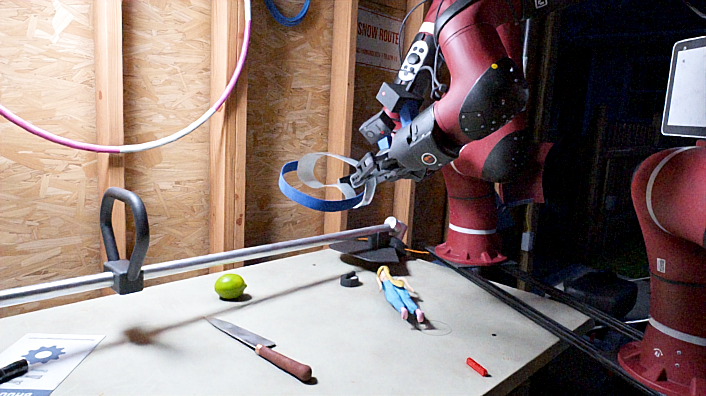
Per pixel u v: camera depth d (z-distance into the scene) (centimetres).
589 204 409.2
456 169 132.7
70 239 127.4
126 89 131.6
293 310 106.9
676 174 67.1
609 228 464.3
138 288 88.0
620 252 457.0
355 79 191.3
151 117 137.5
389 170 84.7
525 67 257.0
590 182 407.2
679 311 77.3
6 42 111.2
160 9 134.7
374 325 101.7
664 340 79.3
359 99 194.5
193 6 141.1
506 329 103.3
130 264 84.7
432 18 124.1
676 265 77.7
